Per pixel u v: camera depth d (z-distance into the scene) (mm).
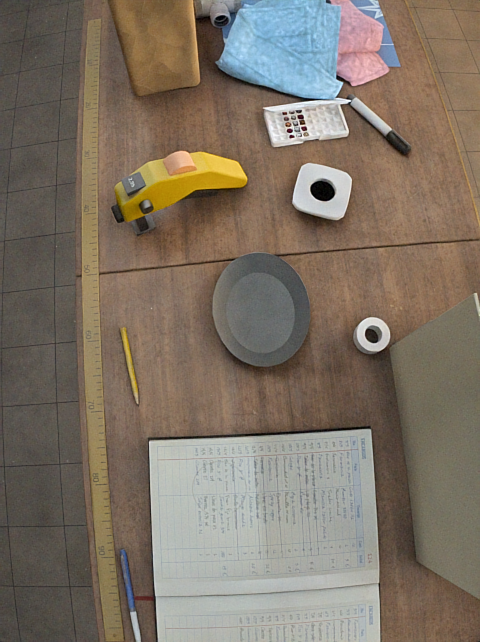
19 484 1531
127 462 662
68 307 1675
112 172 770
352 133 781
